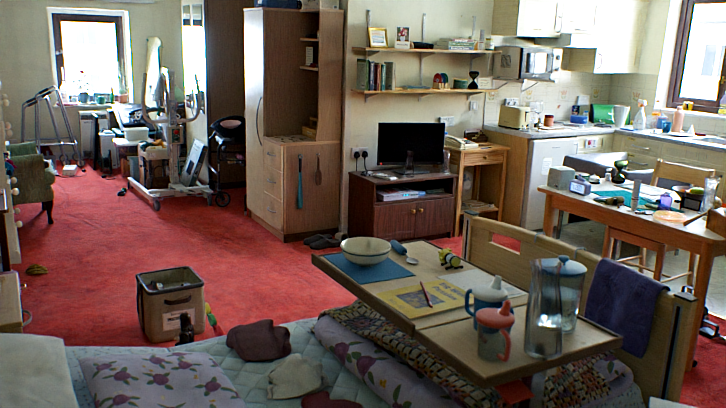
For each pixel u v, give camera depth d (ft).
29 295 12.694
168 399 5.245
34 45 24.267
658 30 19.332
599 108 19.980
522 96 19.199
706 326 11.587
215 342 6.827
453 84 17.469
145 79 18.711
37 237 16.179
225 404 5.267
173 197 20.523
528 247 7.783
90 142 24.787
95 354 6.168
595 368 6.115
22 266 14.203
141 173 21.717
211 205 19.742
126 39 26.471
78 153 24.183
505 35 17.566
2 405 4.353
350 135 16.554
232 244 16.185
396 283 5.733
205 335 11.291
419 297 5.376
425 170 16.937
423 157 16.849
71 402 4.691
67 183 21.849
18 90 24.358
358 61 15.928
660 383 6.316
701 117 18.417
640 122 18.585
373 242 6.359
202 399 5.289
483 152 17.251
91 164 24.481
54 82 25.649
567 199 12.245
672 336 6.140
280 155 15.855
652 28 19.501
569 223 19.071
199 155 20.561
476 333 4.810
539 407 4.741
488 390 5.400
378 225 15.930
